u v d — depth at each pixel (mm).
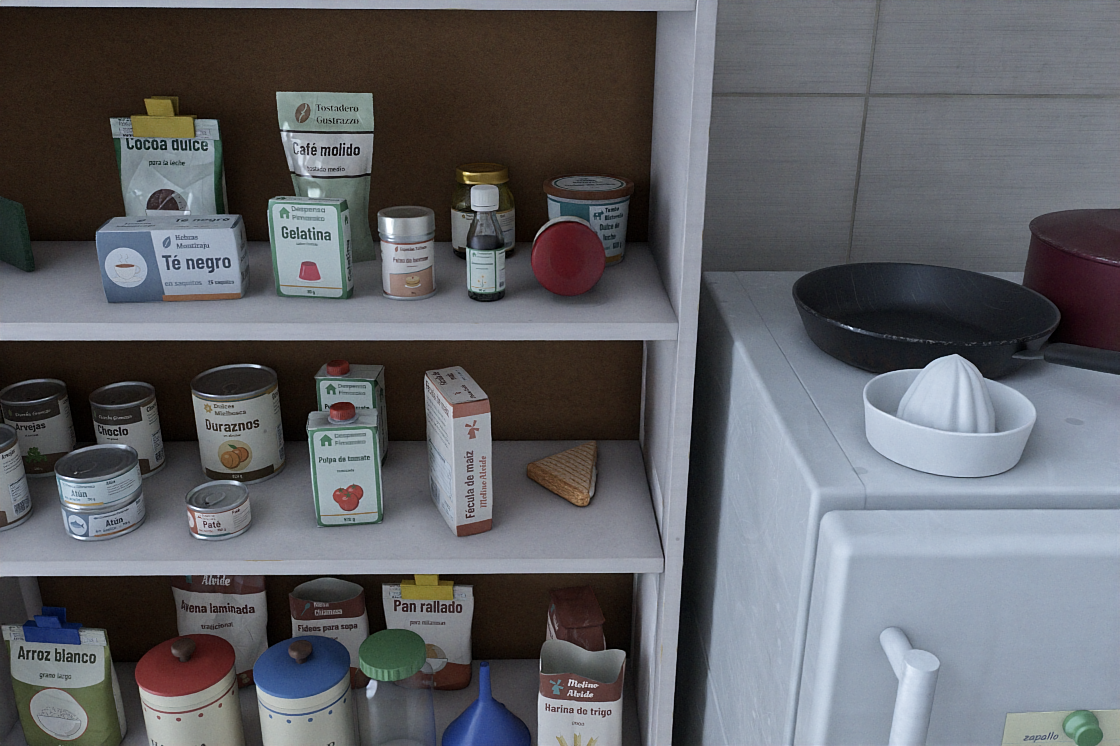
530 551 1103
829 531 695
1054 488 734
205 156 1152
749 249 1277
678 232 991
